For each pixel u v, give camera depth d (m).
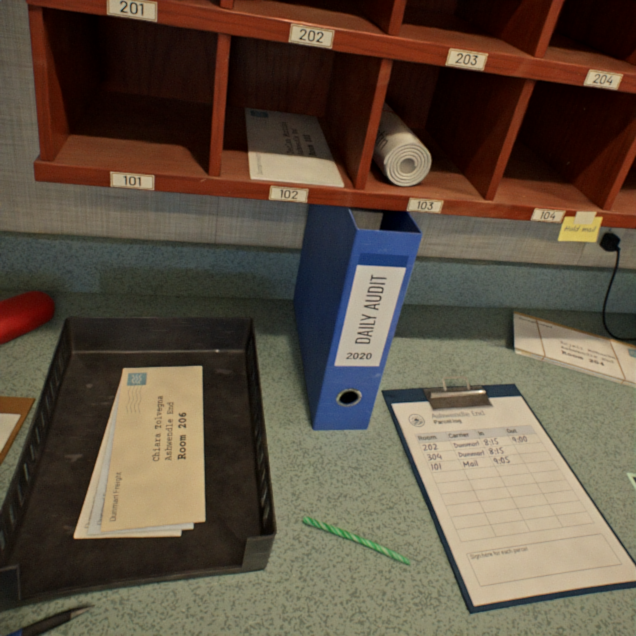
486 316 1.081
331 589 0.592
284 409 0.792
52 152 0.568
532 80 0.618
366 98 0.626
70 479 0.642
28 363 0.782
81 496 0.627
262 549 0.571
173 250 0.919
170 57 0.780
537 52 0.603
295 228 0.964
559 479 0.766
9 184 0.840
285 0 0.645
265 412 0.781
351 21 0.600
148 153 0.631
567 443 0.833
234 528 0.626
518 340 1.010
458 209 0.682
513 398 0.889
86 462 0.664
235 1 0.576
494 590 0.618
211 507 0.643
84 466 0.659
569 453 0.816
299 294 0.945
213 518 0.632
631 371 0.991
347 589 0.595
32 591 0.544
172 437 0.709
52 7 0.499
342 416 0.764
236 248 0.945
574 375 0.974
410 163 0.670
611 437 0.860
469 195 0.693
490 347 0.999
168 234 0.928
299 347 0.908
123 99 0.767
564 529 0.700
